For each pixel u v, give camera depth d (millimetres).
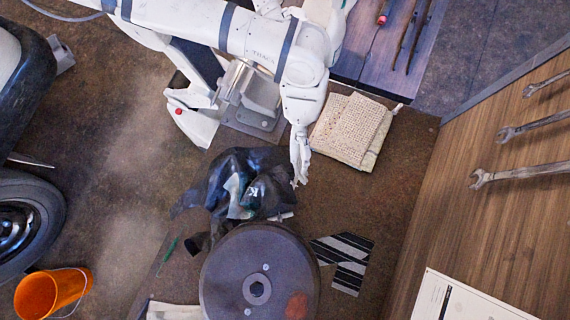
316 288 499
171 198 1657
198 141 1425
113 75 1883
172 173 1691
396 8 833
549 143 331
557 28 1667
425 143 698
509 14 1715
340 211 680
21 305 1349
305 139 541
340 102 719
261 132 738
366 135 679
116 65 1899
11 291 1623
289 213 677
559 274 258
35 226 1514
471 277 374
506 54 1661
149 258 1591
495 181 374
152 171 1705
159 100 1809
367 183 689
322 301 640
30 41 1135
